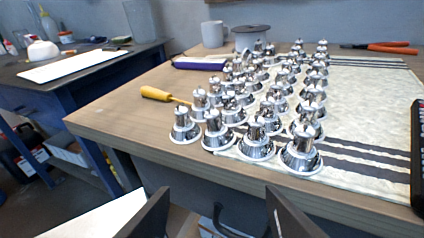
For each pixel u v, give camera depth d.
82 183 1.377
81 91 0.622
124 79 0.764
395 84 0.361
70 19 1.136
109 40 1.002
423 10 0.510
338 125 0.279
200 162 0.255
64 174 1.469
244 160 0.241
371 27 0.577
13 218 1.189
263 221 0.320
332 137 0.259
